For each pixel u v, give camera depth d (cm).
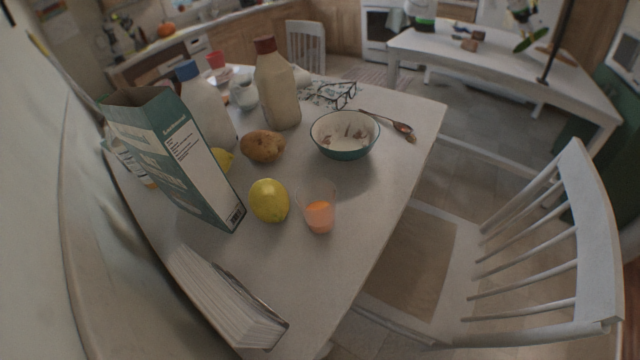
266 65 48.7
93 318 10.3
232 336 17.9
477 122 172.9
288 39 137.5
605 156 67.6
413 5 109.6
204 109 47.4
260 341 21.9
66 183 21.9
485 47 108.2
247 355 25.8
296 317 29.4
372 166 48.7
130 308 17.9
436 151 153.6
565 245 87.9
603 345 46.7
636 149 49.9
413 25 134.6
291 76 52.8
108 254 23.0
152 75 160.8
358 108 65.7
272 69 49.2
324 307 30.1
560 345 56.7
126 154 41.9
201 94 45.8
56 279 10.7
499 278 87.4
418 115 60.4
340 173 48.3
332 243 37.4
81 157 42.0
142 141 25.9
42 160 20.3
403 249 63.5
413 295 53.7
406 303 52.6
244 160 55.0
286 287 32.8
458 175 135.9
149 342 15.6
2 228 7.7
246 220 42.5
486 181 129.2
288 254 36.8
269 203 36.9
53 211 16.5
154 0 167.2
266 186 38.6
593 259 18.6
